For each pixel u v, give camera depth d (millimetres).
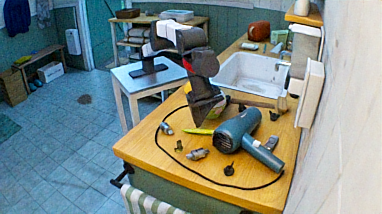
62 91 2833
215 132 648
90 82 3030
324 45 522
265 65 1344
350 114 180
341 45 280
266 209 516
